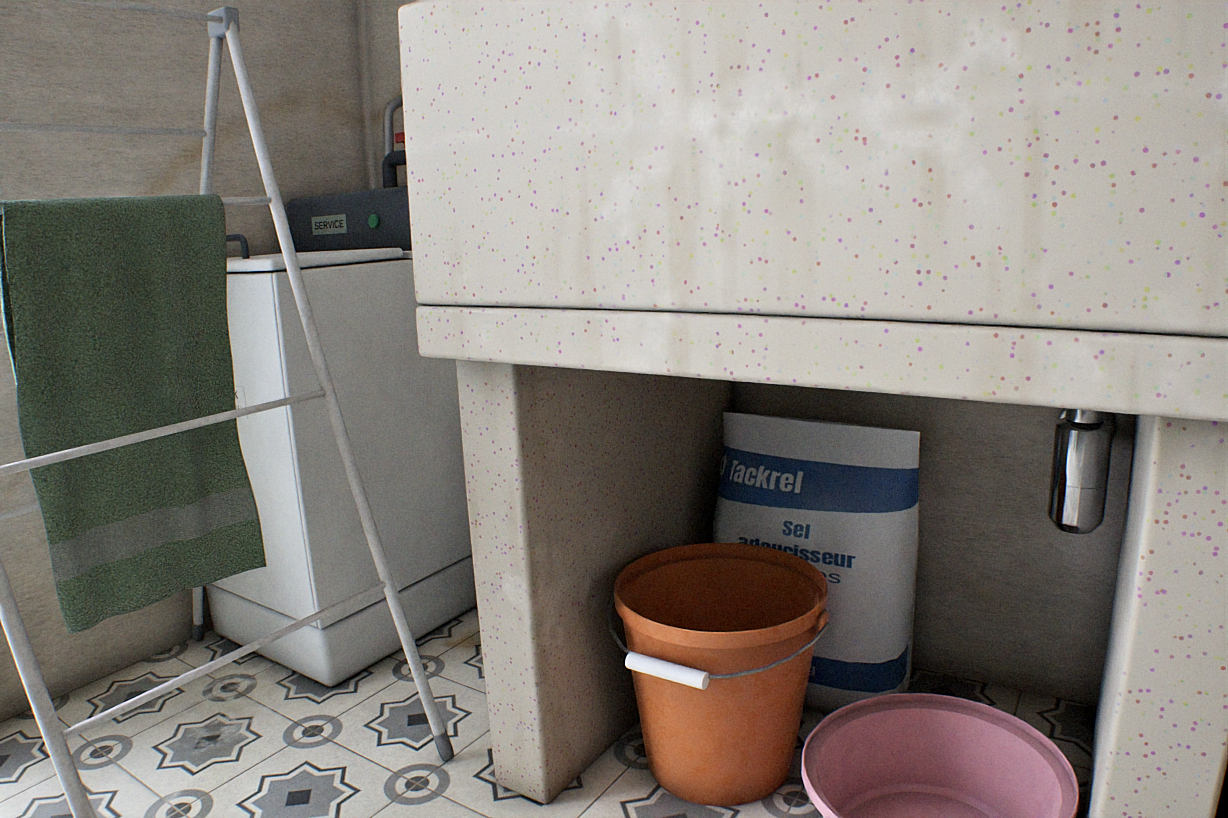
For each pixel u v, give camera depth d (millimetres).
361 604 1194
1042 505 1023
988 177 492
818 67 534
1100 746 699
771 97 556
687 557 1043
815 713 1067
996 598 1078
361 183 1539
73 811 650
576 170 654
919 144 510
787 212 568
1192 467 501
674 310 636
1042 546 1032
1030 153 475
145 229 807
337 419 965
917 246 525
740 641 814
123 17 1123
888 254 536
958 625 1115
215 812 892
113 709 698
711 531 1201
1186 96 423
